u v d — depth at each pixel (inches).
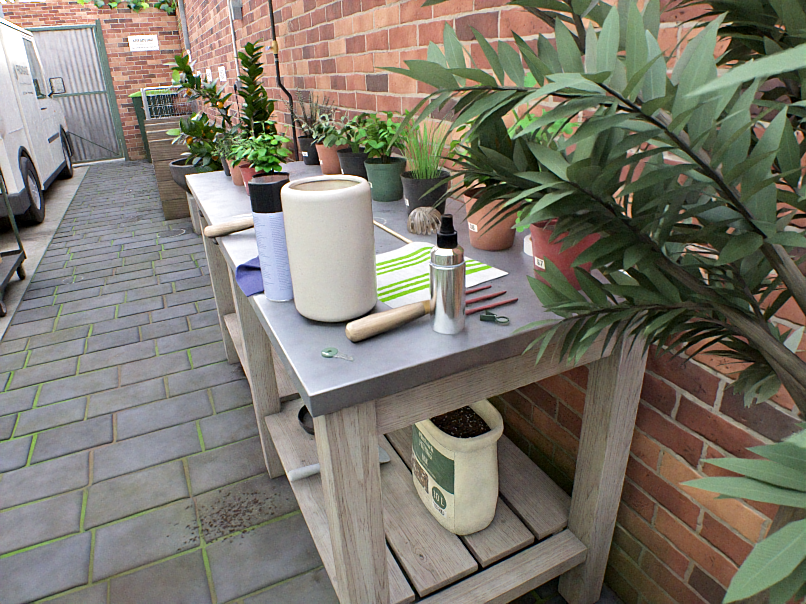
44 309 114.78
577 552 42.68
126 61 304.64
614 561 47.44
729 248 13.51
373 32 69.54
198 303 114.93
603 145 14.69
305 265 29.01
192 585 50.55
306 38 95.27
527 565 41.80
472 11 49.24
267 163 54.66
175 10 306.47
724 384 33.59
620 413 37.61
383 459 52.93
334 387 24.70
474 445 39.37
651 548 42.71
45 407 79.57
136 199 217.52
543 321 19.06
